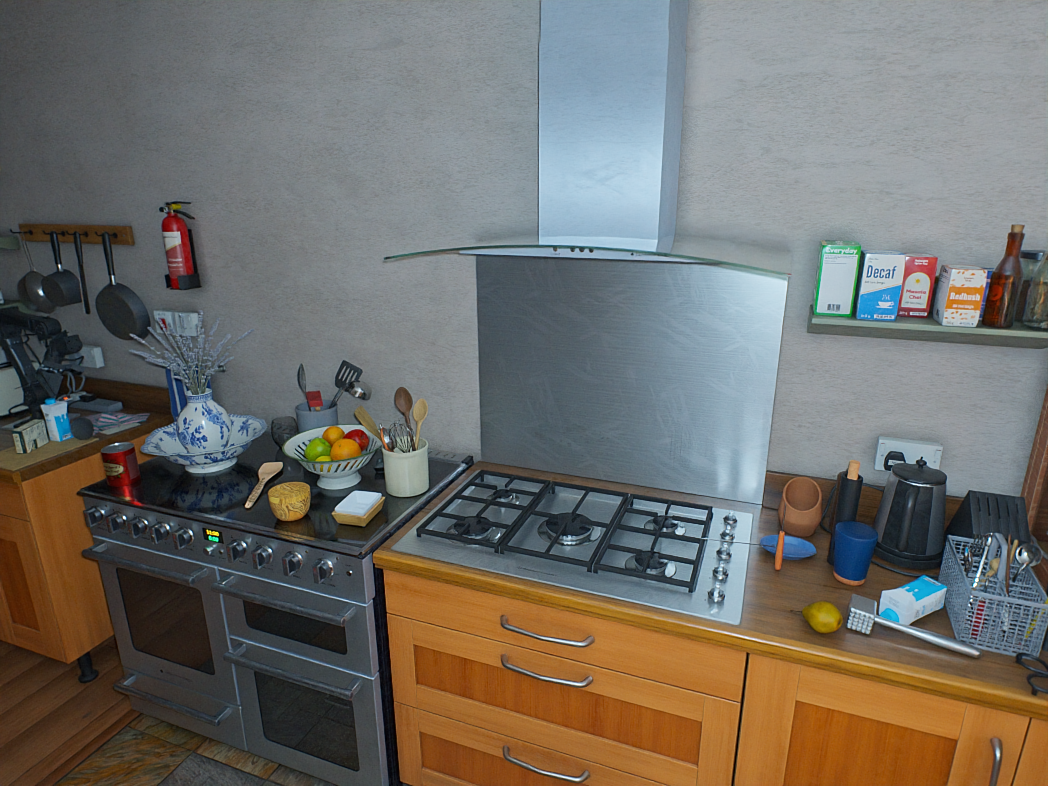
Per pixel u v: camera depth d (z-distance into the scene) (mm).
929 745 1303
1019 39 1411
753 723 1423
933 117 1504
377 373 2263
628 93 1479
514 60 1801
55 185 2556
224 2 2068
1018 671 1249
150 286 2528
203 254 2389
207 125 2223
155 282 2513
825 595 1482
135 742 2217
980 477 1681
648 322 1870
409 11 1866
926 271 1500
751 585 1519
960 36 1445
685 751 1517
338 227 2153
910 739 1313
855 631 1362
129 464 1983
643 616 1422
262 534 1715
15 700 2399
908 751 1322
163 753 2174
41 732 2258
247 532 1733
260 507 1850
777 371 1783
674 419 1925
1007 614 1308
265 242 2275
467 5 1804
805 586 1515
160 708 2147
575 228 1609
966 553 1357
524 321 2007
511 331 2032
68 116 2432
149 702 2050
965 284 1410
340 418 2378
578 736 1609
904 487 1569
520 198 1905
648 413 1948
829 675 1328
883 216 1594
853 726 1350
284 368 2405
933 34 1461
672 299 1828
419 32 1873
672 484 1985
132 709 2357
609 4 1444
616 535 1773
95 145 2425
